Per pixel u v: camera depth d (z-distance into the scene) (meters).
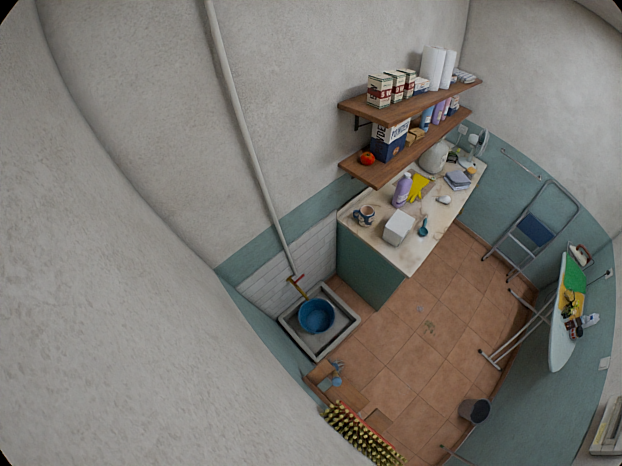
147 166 0.409
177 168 0.476
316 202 1.048
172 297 0.281
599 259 0.747
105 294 0.132
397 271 1.140
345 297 1.916
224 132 0.510
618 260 0.498
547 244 1.257
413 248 1.136
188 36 0.277
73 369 0.055
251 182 0.693
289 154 0.731
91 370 0.069
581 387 0.378
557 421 0.381
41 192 0.084
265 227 0.896
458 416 1.183
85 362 0.068
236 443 0.137
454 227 2.230
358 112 0.670
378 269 1.307
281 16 0.363
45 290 0.063
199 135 0.465
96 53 0.162
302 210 1.008
